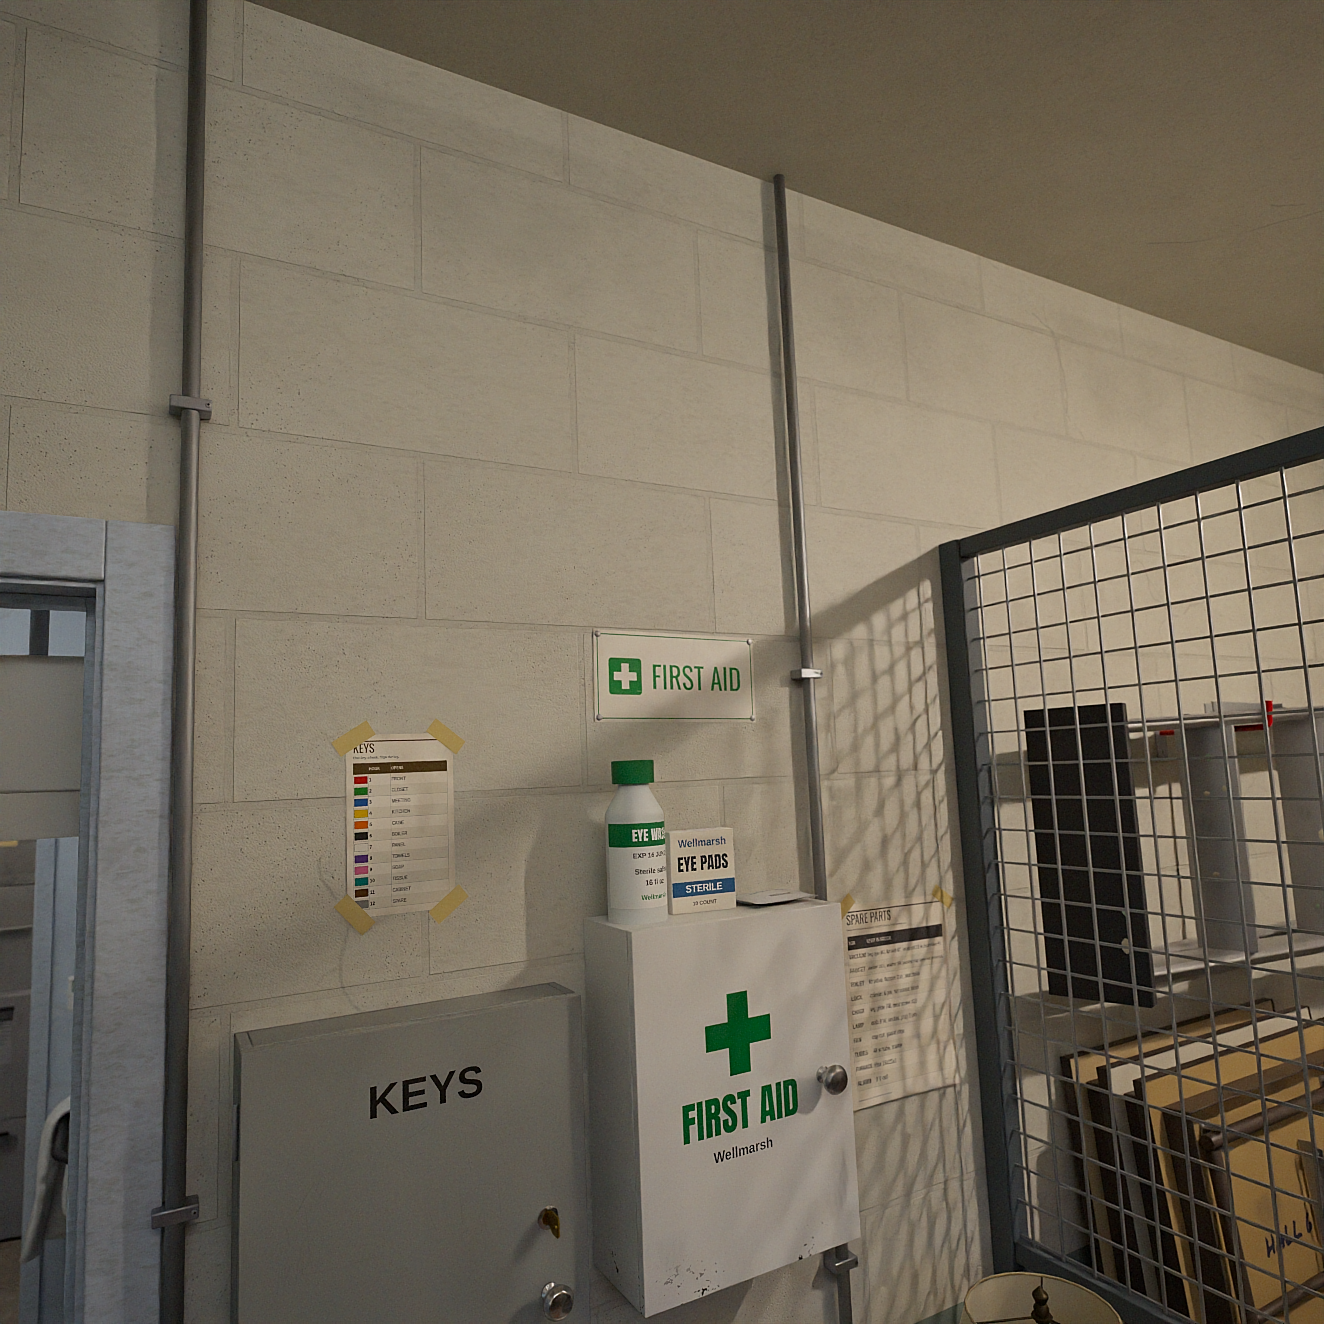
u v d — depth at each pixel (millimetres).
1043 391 1690
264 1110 856
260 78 1049
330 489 1033
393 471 1071
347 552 1034
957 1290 1339
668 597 1236
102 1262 837
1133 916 1319
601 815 1149
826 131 1307
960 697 1454
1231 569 1933
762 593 1315
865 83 1218
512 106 1208
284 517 1005
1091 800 1369
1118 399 1804
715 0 1076
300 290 1043
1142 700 1205
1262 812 1881
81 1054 896
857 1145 1282
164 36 1003
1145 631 1757
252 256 1021
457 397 1121
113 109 969
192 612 927
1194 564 1867
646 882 1062
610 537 1203
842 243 1479
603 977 1067
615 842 1072
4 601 909
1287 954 1524
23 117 926
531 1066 986
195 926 916
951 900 1423
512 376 1161
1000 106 1271
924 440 1519
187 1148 890
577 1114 1005
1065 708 1404
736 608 1290
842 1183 1105
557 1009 1008
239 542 979
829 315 1446
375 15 1078
